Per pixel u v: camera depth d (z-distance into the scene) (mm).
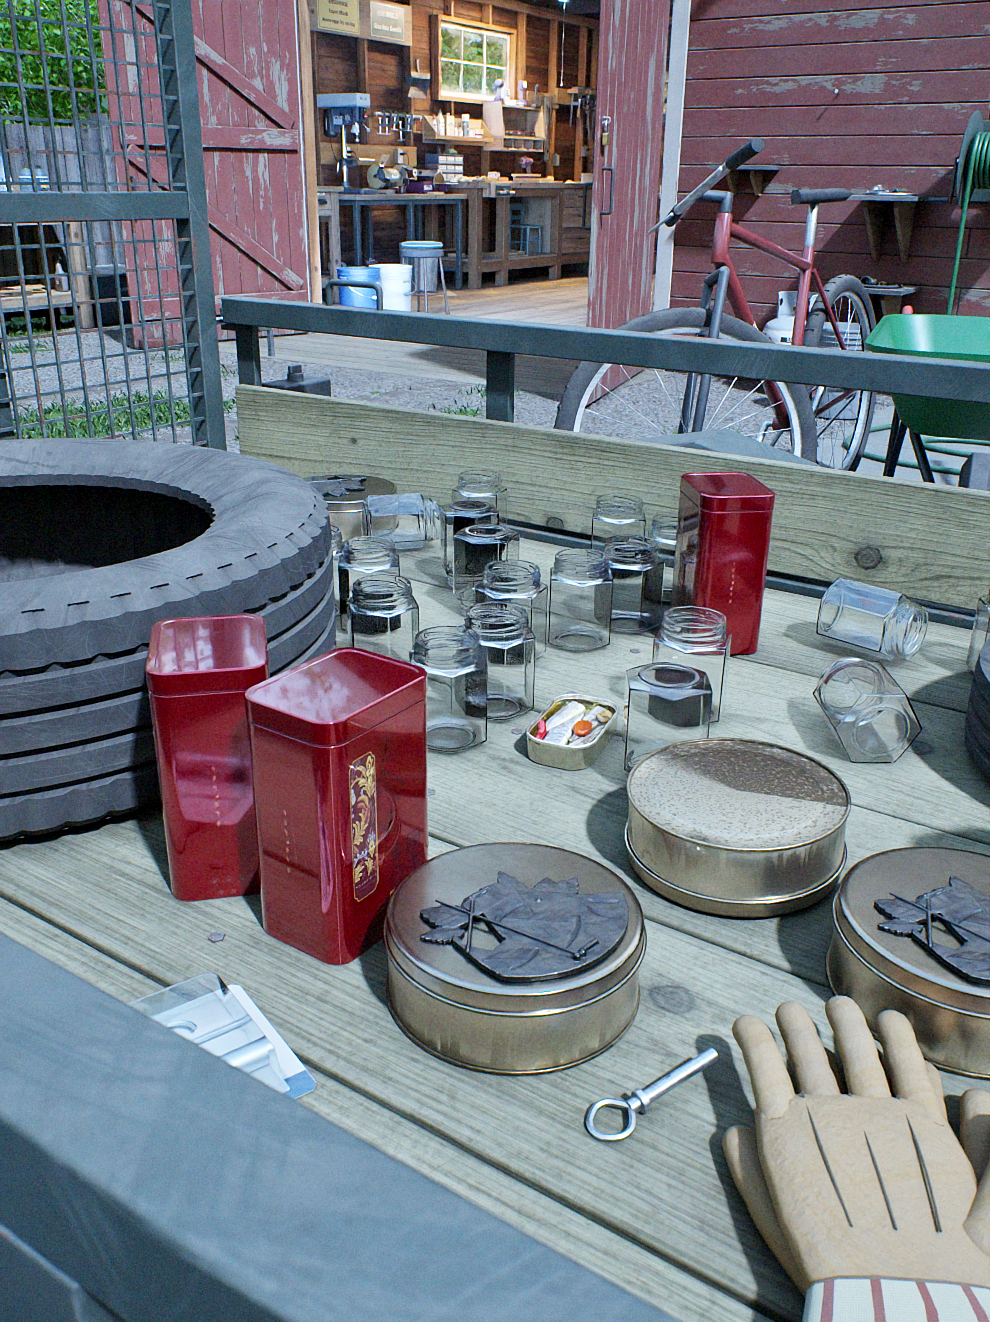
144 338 1743
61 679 824
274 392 1847
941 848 783
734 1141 595
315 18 8734
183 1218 215
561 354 1526
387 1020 703
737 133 5387
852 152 5133
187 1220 214
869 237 5070
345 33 9029
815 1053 622
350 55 9277
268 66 6492
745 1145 591
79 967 746
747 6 5184
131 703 861
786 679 1193
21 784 839
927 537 1336
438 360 6232
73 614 821
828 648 1274
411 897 721
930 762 1026
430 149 10377
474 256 10195
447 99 10281
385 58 9626
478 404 5056
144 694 869
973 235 4968
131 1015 266
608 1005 668
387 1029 695
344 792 703
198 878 808
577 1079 658
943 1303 484
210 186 6472
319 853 719
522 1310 198
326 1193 220
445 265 10425
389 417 1730
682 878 804
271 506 1041
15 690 812
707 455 1459
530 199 11362
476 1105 639
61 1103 241
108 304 7489
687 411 2796
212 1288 208
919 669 1222
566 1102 642
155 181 6249
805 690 1168
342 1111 634
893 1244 510
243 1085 246
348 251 9787
